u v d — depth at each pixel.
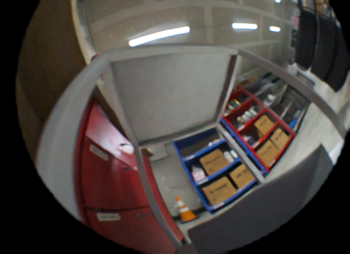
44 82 0.169
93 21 1.159
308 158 0.075
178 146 1.721
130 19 1.487
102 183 0.153
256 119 1.725
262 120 1.582
